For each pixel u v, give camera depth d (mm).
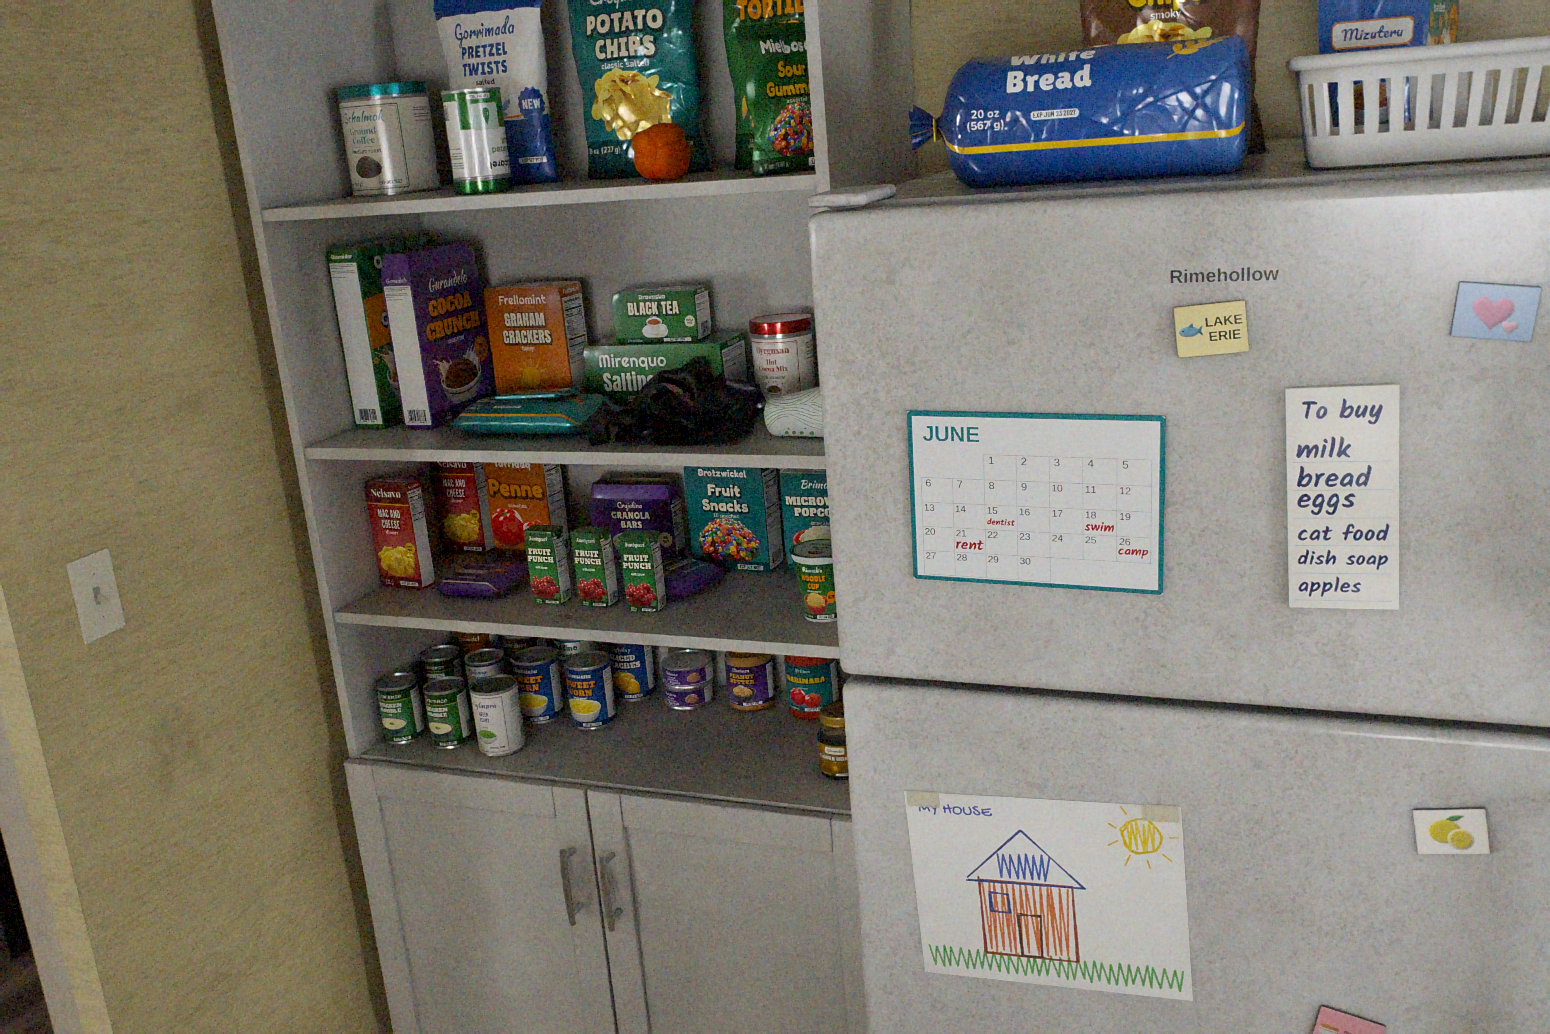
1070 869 1428
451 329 2247
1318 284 1184
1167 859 1386
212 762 2101
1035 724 1397
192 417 2045
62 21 1819
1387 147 1246
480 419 2090
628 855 2136
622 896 2156
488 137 1950
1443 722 1271
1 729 1843
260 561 2182
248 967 2184
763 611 2076
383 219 2320
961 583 1382
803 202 2151
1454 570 1211
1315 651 1274
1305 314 1195
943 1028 1543
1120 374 1266
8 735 1842
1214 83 1298
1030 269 1268
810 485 2174
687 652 2422
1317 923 1349
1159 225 1217
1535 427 1155
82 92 1851
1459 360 1161
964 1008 1525
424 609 2210
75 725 1871
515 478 2371
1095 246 1242
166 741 2018
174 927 2042
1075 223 1242
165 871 2023
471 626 2141
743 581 2214
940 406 1337
